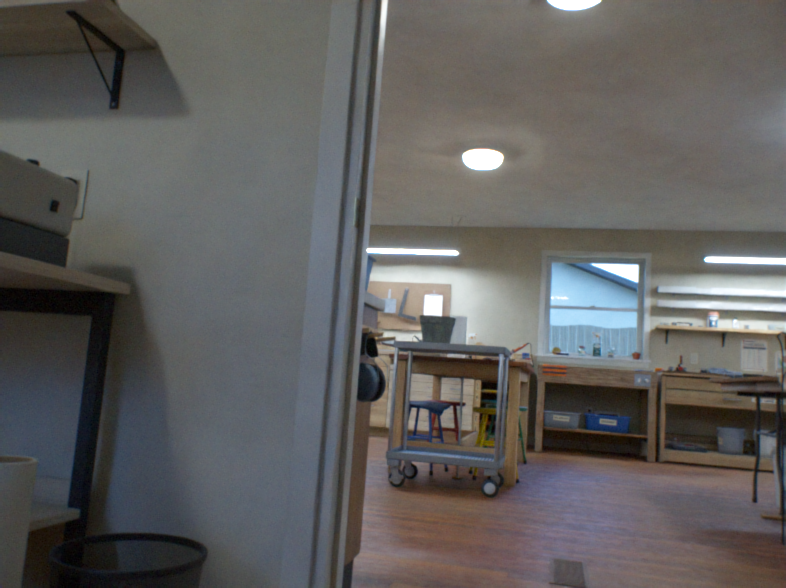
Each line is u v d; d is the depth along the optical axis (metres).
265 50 1.461
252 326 1.378
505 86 4.128
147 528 1.369
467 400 6.930
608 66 3.782
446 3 3.268
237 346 1.380
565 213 6.994
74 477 1.350
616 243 7.481
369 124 1.422
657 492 4.407
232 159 1.442
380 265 8.071
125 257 1.469
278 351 1.358
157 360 1.417
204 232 1.433
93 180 1.515
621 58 3.682
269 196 1.410
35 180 1.244
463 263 7.844
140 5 1.552
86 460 1.352
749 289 6.996
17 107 1.593
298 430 1.311
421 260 7.964
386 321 7.933
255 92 1.452
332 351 1.332
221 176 1.443
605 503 3.819
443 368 4.412
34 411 1.468
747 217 6.654
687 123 4.487
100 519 1.396
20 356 1.495
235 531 1.326
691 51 3.555
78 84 1.561
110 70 1.546
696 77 3.838
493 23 3.419
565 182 5.950
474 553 2.483
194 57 1.500
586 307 7.563
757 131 4.536
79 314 1.406
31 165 1.237
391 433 3.890
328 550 1.288
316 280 1.345
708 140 4.755
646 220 7.042
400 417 4.422
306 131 1.411
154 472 1.383
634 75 3.867
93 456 1.372
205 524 1.342
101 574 1.047
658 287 7.206
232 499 1.337
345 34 1.406
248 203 1.419
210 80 1.482
